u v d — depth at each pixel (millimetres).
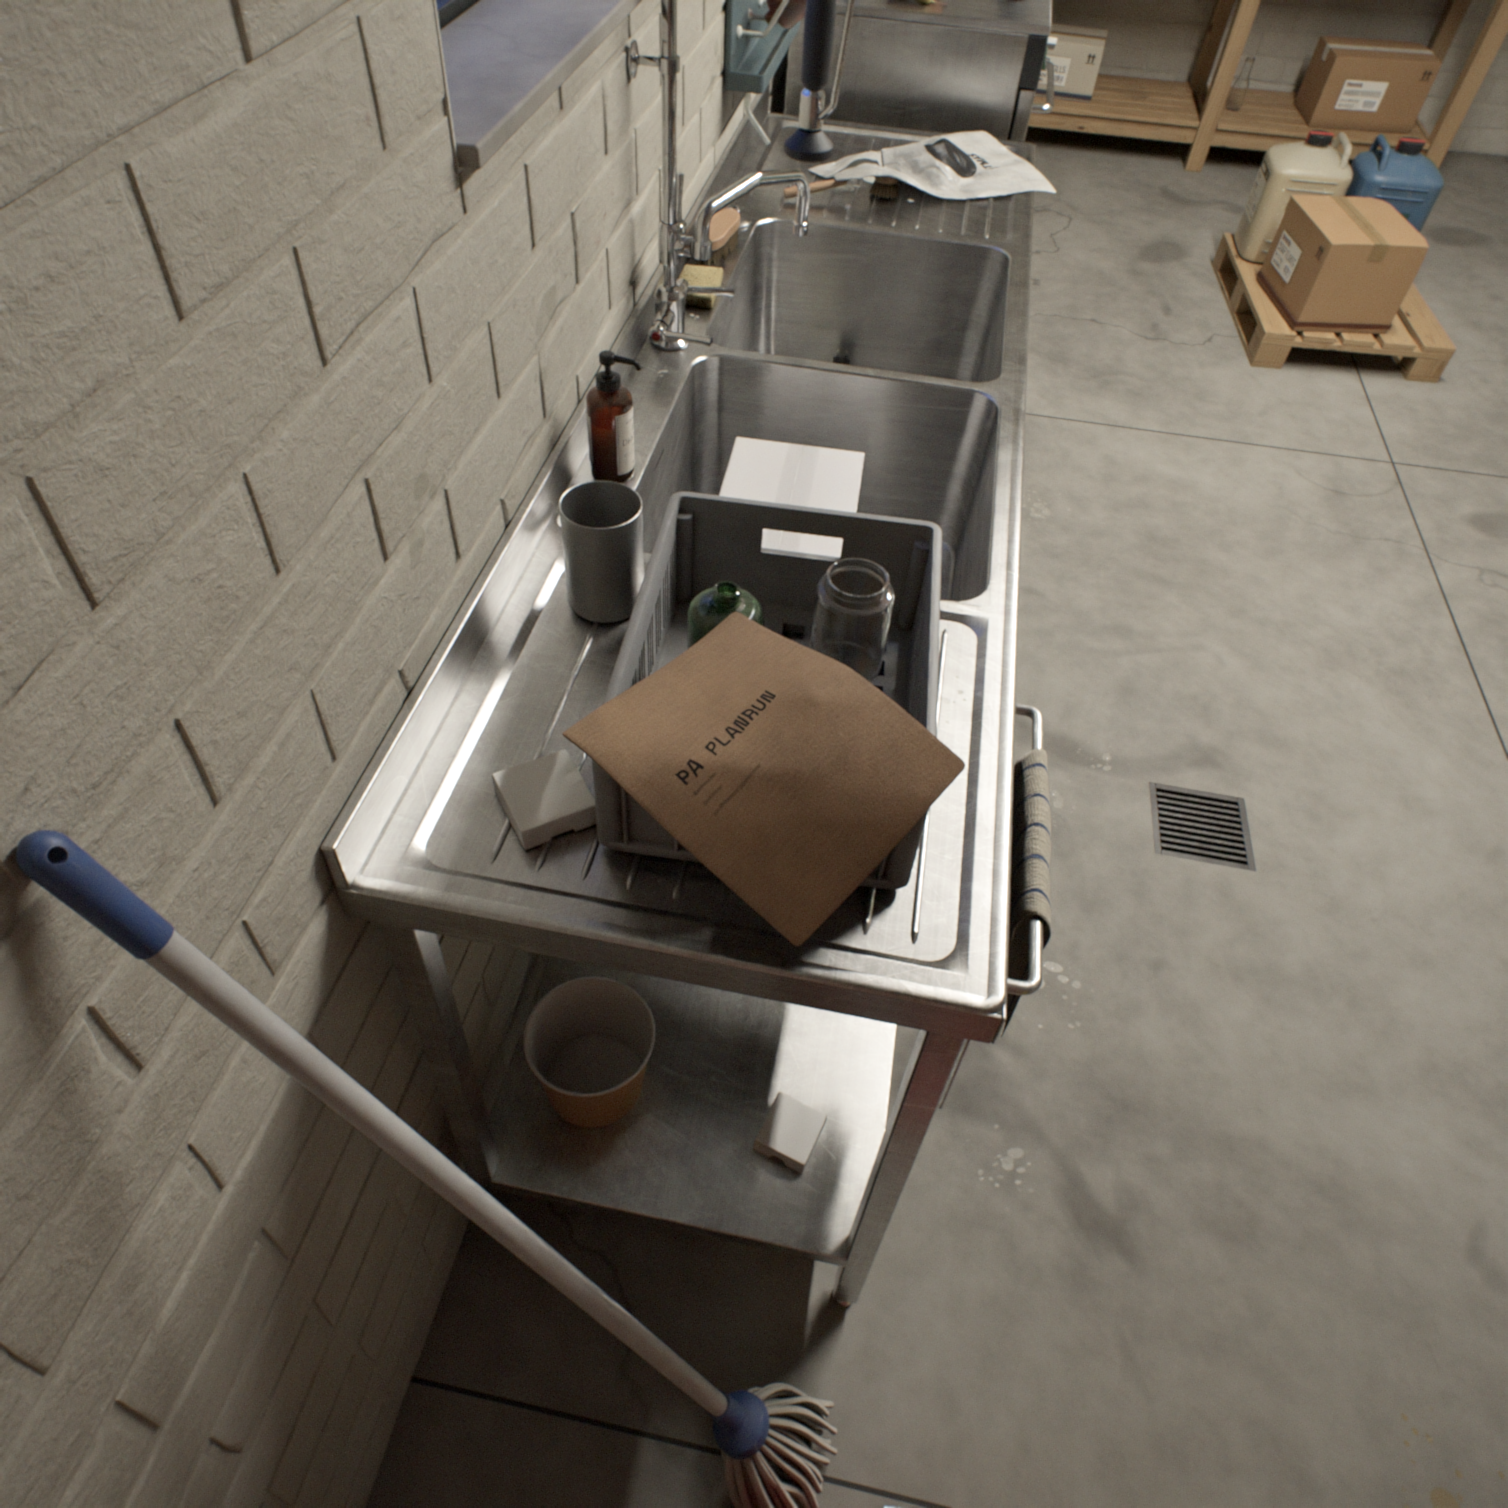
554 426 1397
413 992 1143
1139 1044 1927
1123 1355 1589
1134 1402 1549
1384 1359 1606
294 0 722
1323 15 4876
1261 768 2400
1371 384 3607
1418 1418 1557
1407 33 4870
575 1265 1634
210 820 791
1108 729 2460
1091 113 4773
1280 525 3037
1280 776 2386
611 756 920
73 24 552
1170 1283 1659
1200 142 4771
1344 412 3476
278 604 823
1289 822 2297
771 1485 1331
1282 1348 1607
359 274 858
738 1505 1362
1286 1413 1551
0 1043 620
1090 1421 1531
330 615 904
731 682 971
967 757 1151
